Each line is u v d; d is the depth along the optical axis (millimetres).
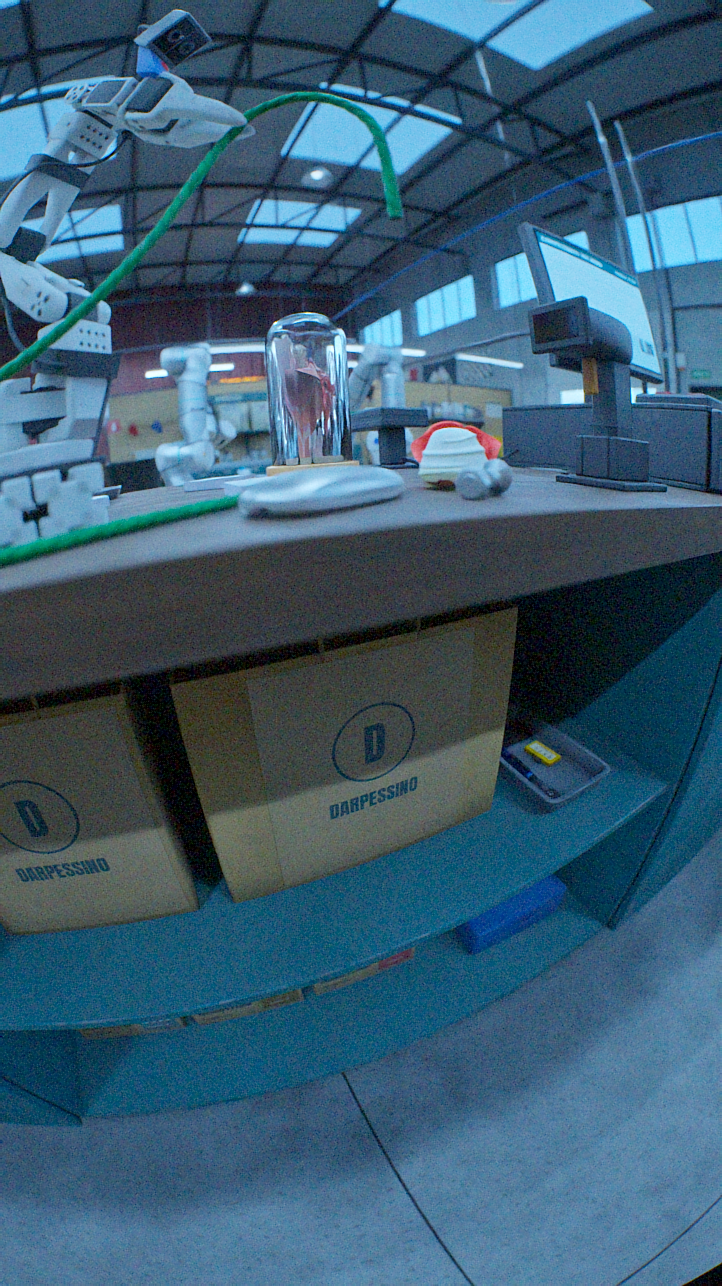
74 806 364
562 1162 302
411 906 456
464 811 566
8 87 1731
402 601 205
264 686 396
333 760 451
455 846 537
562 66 2212
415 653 448
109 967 368
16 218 201
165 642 172
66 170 197
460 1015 584
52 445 252
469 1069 543
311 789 452
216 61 2571
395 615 206
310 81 3234
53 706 333
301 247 9472
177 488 628
